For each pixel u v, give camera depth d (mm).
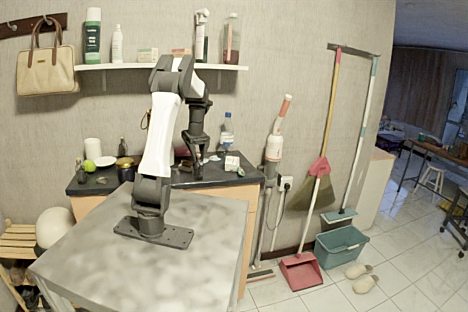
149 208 525
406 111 4450
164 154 529
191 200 715
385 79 1424
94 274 410
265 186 1303
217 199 731
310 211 1435
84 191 778
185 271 455
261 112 1248
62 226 916
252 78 1166
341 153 1526
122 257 468
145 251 495
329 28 1179
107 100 1000
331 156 1507
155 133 525
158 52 993
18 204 1012
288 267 1607
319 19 1144
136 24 919
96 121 1017
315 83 1278
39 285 394
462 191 1672
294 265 1626
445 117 3631
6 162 923
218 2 982
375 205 1922
